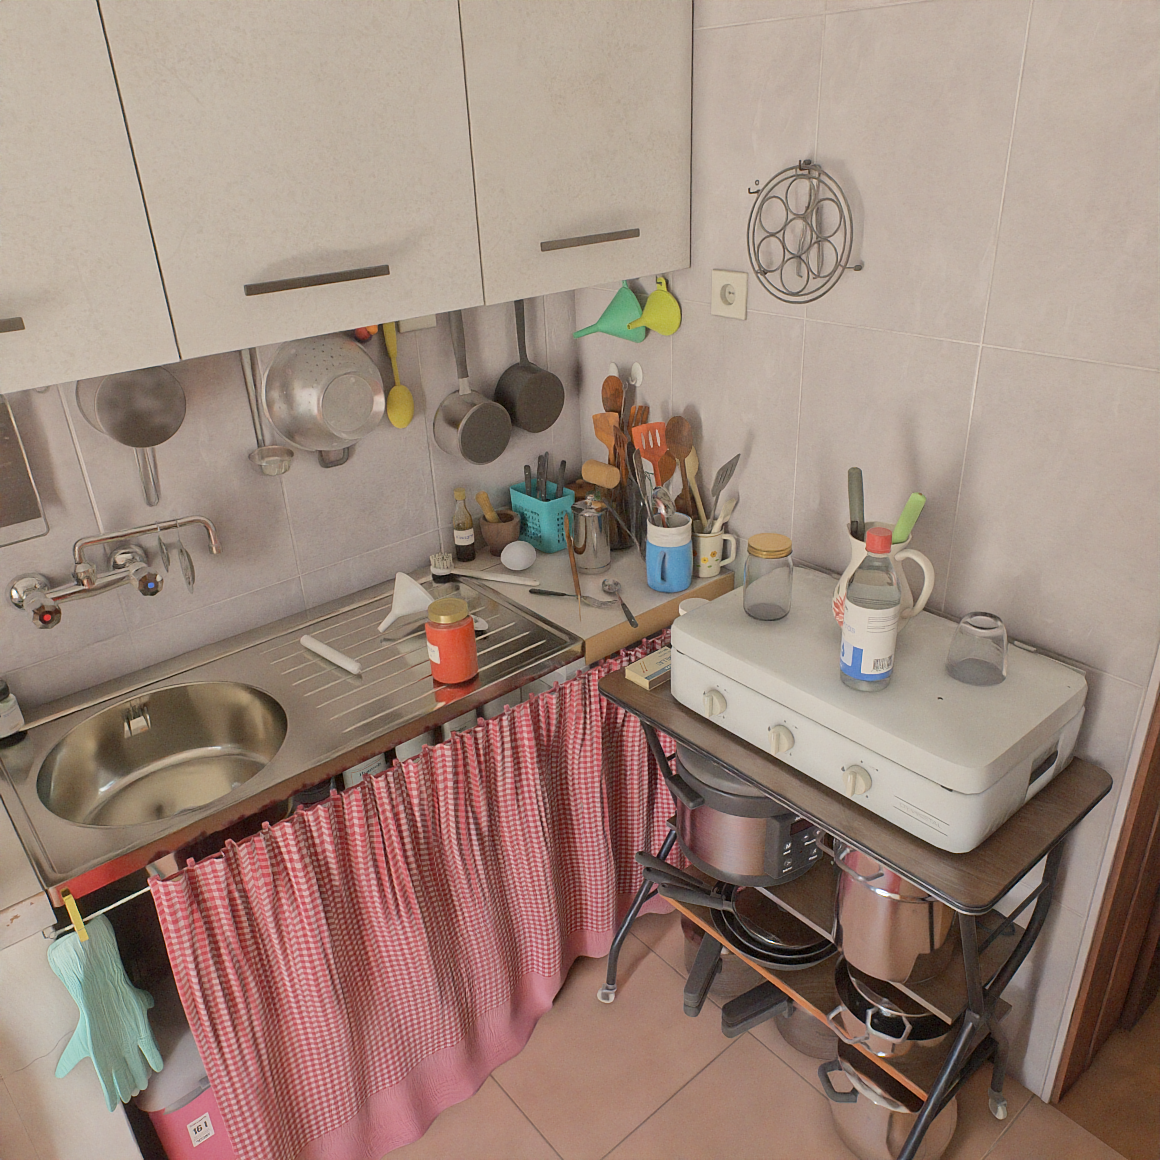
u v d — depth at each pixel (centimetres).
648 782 202.2
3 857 130.8
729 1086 187.0
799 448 177.3
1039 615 150.8
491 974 186.8
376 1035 171.6
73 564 155.9
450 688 165.2
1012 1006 180.5
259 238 129.3
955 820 128.8
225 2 117.8
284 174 128.8
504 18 142.3
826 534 178.8
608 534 201.0
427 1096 183.9
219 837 143.6
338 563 194.8
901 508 164.2
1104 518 138.2
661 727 163.7
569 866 198.1
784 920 181.9
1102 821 153.8
